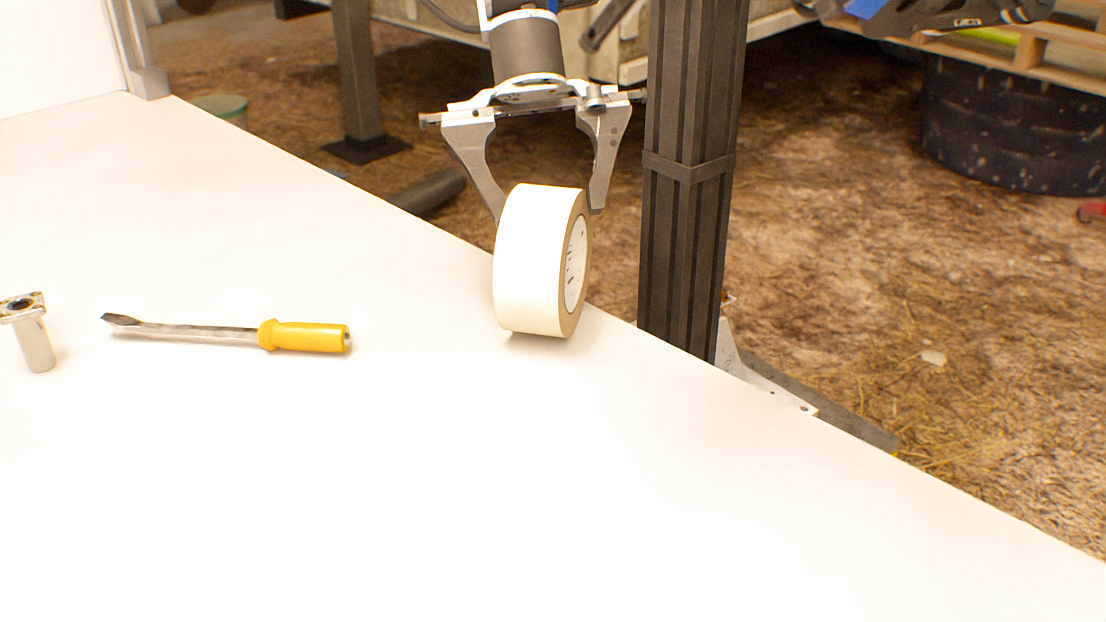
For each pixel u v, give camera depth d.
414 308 0.777
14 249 0.880
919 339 2.008
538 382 0.685
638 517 0.563
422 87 3.549
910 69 3.692
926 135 2.873
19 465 0.609
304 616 0.501
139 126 1.169
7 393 0.679
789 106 3.317
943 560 0.529
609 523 0.559
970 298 2.154
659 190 0.856
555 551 0.540
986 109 2.603
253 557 0.538
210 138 1.128
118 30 1.228
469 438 0.630
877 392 1.845
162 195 0.983
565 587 0.517
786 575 0.522
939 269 2.275
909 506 0.568
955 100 2.686
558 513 0.567
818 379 1.886
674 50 0.779
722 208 0.868
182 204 0.963
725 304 0.942
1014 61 2.328
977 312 2.101
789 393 1.045
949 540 0.543
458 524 0.560
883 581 0.517
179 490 0.588
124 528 0.559
